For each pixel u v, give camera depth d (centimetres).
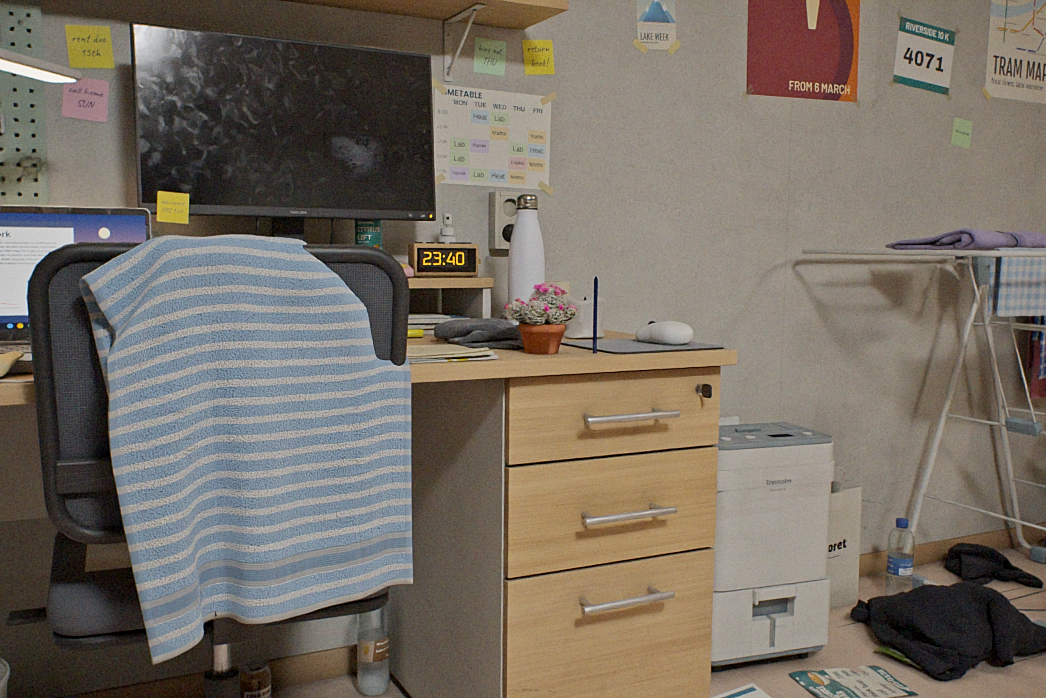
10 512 166.0
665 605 162.1
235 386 113.7
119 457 107.1
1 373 116.1
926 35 259.2
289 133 173.7
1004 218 280.5
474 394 156.1
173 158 164.4
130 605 120.5
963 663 205.6
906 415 271.1
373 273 122.1
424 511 179.0
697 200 231.8
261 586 116.2
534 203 182.5
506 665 149.8
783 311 247.3
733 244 238.0
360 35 191.7
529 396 146.4
